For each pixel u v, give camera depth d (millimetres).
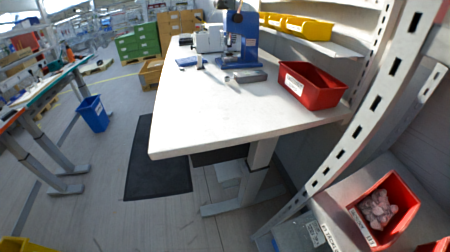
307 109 453
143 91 2357
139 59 3646
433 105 215
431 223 160
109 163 1277
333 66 575
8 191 767
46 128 1629
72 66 1044
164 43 3515
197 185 1176
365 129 154
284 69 518
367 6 288
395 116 342
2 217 570
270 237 756
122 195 1048
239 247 818
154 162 1318
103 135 1570
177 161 1339
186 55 887
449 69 146
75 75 1331
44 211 766
